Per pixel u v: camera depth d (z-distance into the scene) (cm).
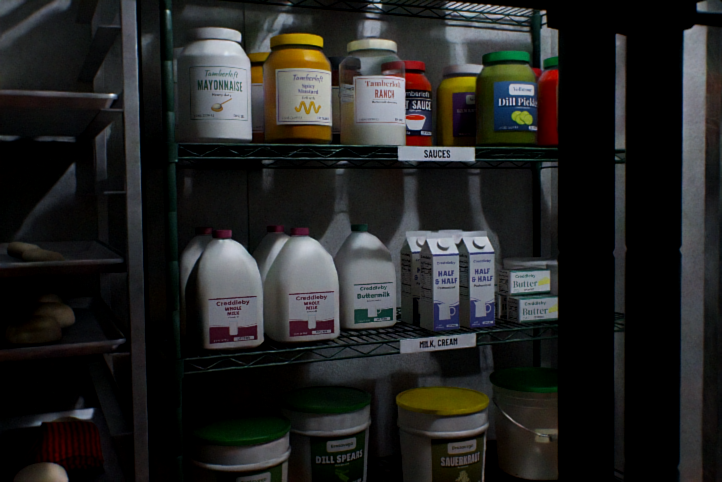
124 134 133.7
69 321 159.9
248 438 170.0
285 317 171.5
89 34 195.5
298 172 218.3
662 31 34.2
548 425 207.5
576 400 33.8
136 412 136.4
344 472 196.3
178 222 206.0
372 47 179.4
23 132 176.5
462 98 212.8
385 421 232.2
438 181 235.5
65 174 194.8
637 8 34.1
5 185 189.6
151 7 201.0
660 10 33.7
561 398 34.5
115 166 199.3
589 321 33.4
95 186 192.1
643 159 34.8
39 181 192.5
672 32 34.3
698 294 197.4
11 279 191.0
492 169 242.6
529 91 194.8
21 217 191.3
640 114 34.8
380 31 226.0
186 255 183.1
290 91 169.7
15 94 126.6
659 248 34.8
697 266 197.4
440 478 192.9
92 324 166.6
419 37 230.9
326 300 174.3
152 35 201.4
